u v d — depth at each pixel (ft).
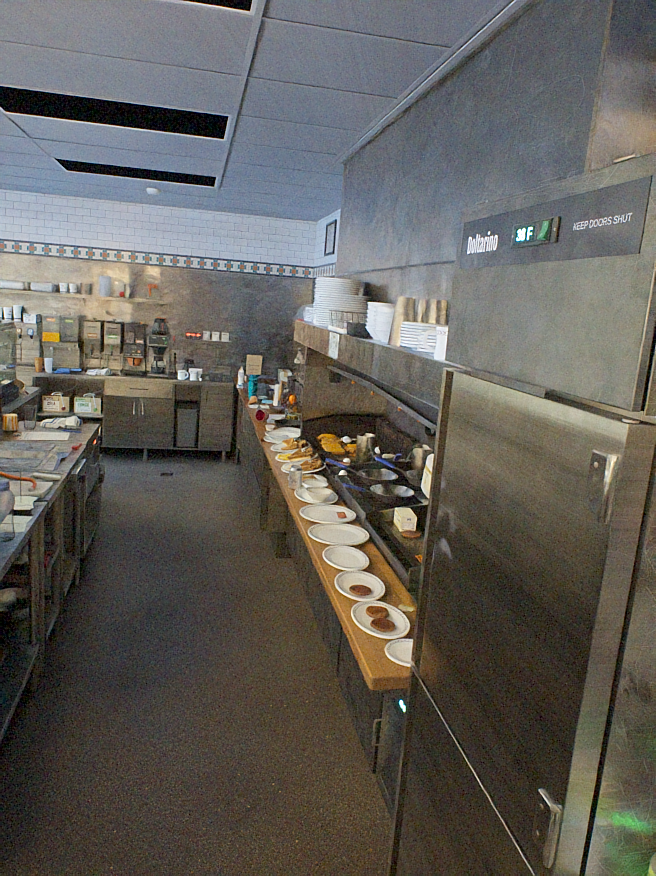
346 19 7.059
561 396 3.842
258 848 7.425
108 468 22.285
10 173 19.410
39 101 11.302
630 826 3.442
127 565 14.669
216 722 9.547
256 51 8.187
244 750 9.006
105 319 24.506
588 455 3.253
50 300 24.017
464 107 7.783
